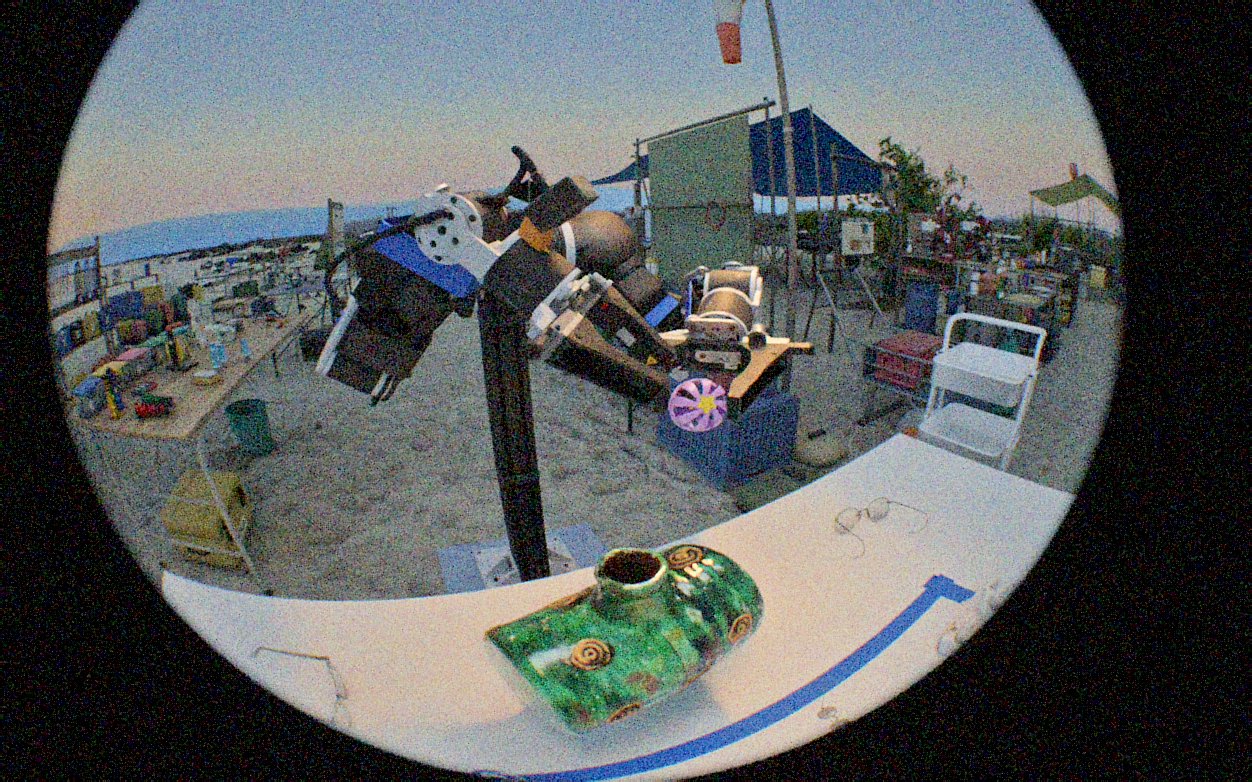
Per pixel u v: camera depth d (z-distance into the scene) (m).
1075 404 1.489
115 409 0.707
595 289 0.383
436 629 0.385
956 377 1.109
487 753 0.180
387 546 1.398
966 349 1.317
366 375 0.423
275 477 1.754
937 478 0.583
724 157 2.661
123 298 3.295
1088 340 2.428
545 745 0.206
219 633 0.218
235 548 1.059
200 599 0.271
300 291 3.271
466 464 2.111
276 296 8.040
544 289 0.325
